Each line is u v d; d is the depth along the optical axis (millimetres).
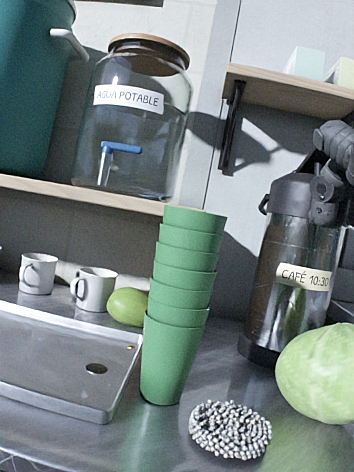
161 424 367
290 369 401
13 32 573
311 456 338
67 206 877
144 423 363
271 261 600
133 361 477
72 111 866
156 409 397
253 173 846
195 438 337
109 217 872
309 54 665
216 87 839
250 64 834
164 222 406
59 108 867
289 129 835
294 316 572
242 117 841
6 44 571
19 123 623
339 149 176
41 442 293
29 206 883
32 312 597
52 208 879
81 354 502
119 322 685
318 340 399
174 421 377
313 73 667
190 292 387
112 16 848
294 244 574
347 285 812
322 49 820
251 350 604
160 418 379
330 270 578
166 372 397
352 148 167
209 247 391
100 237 875
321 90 653
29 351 471
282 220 591
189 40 840
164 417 382
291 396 401
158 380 400
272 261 598
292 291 573
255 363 594
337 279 813
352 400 346
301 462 326
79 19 854
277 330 580
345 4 809
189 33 839
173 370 398
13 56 584
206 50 838
